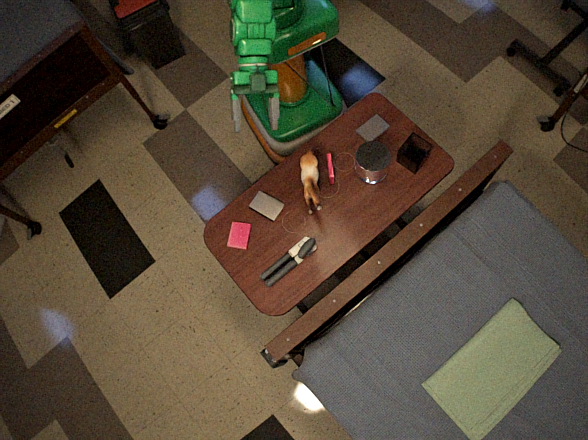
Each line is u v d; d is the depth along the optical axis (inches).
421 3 95.38
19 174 93.42
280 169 54.50
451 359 45.70
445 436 43.87
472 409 43.97
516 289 48.00
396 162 53.04
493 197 51.97
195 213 84.82
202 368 75.25
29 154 71.35
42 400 76.14
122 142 92.24
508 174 79.97
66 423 74.26
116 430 73.05
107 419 73.86
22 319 81.98
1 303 83.68
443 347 47.11
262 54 34.87
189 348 76.65
